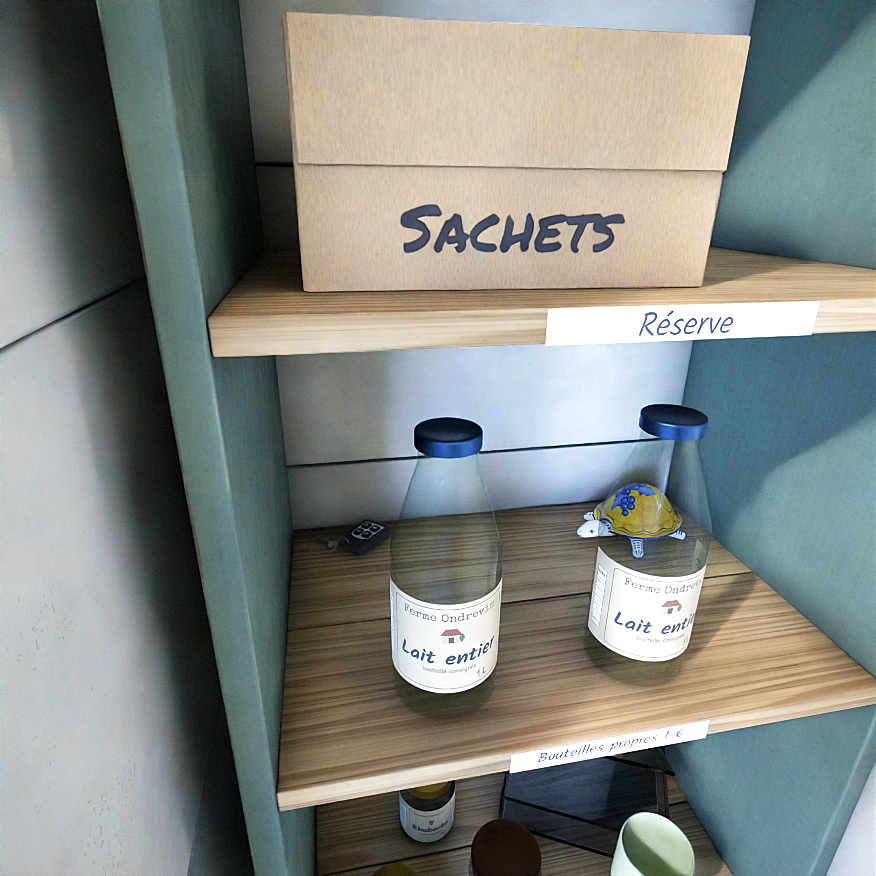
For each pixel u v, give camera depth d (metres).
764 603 0.608
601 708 0.482
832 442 0.544
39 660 0.248
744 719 0.483
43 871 0.240
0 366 0.234
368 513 0.748
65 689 0.269
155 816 0.378
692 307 0.326
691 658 0.535
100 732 0.304
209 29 0.347
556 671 0.518
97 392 0.330
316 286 0.346
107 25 0.229
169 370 0.284
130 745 0.343
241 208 0.439
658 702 0.488
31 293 0.263
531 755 0.446
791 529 0.600
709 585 0.635
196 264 0.269
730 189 0.655
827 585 0.560
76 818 0.272
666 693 0.497
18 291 0.251
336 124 0.309
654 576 0.454
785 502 0.606
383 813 0.800
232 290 0.353
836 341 0.532
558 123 0.325
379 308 0.304
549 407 0.741
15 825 0.223
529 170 0.338
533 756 0.446
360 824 0.786
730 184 0.654
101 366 0.338
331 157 0.315
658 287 0.379
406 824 0.753
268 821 0.418
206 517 0.318
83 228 0.326
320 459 0.707
